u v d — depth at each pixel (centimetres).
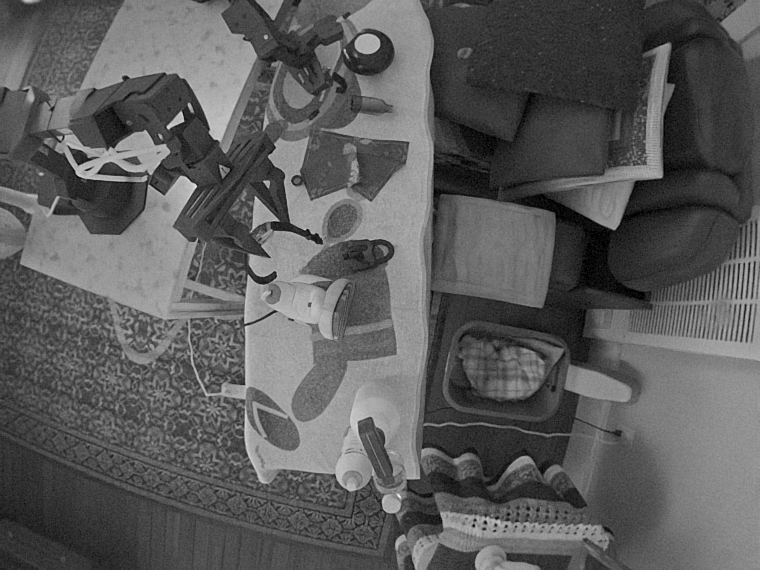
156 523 167.3
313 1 84.0
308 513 167.5
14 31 179.0
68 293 171.4
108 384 169.6
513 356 155.4
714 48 67.5
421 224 83.0
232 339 170.8
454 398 149.6
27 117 36.4
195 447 168.6
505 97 87.7
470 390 166.3
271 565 166.8
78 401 169.2
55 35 177.9
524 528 94.7
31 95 37.0
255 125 174.8
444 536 98.7
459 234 97.0
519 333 147.7
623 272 93.3
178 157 34.4
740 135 64.3
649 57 70.4
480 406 148.8
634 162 72.4
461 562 93.1
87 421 168.8
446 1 113.5
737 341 78.0
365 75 81.9
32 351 170.1
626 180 77.9
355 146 83.7
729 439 83.7
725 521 76.2
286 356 82.0
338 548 166.7
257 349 81.8
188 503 167.4
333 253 82.9
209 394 158.9
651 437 116.8
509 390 153.0
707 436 92.0
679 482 97.5
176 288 80.6
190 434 168.9
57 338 170.5
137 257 78.8
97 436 168.5
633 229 88.7
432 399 170.5
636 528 109.3
